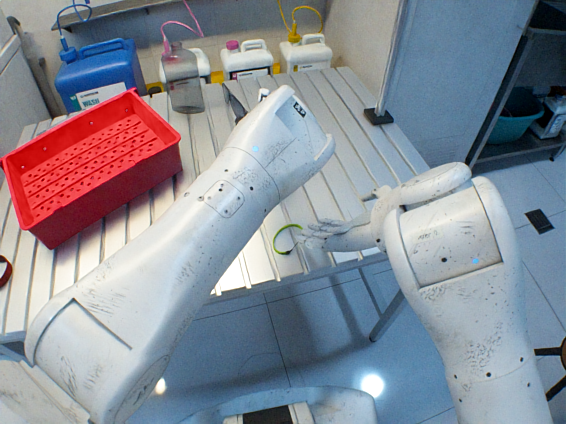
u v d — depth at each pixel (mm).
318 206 671
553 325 1251
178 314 249
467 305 231
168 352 250
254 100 896
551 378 1107
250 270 581
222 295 566
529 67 1257
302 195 688
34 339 204
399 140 805
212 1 1297
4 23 848
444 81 1189
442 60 1109
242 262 604
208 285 283
